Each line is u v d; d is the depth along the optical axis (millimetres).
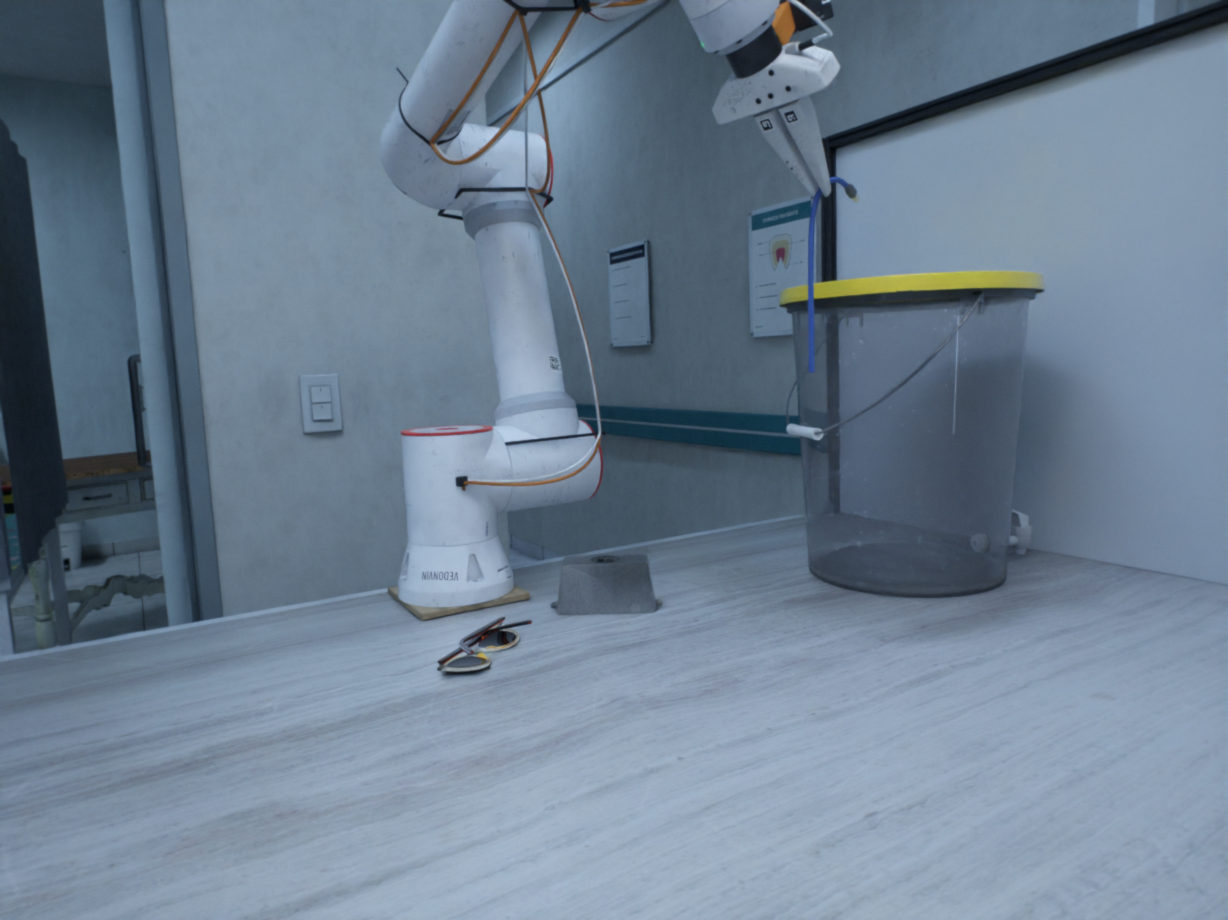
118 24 1502
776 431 2869
